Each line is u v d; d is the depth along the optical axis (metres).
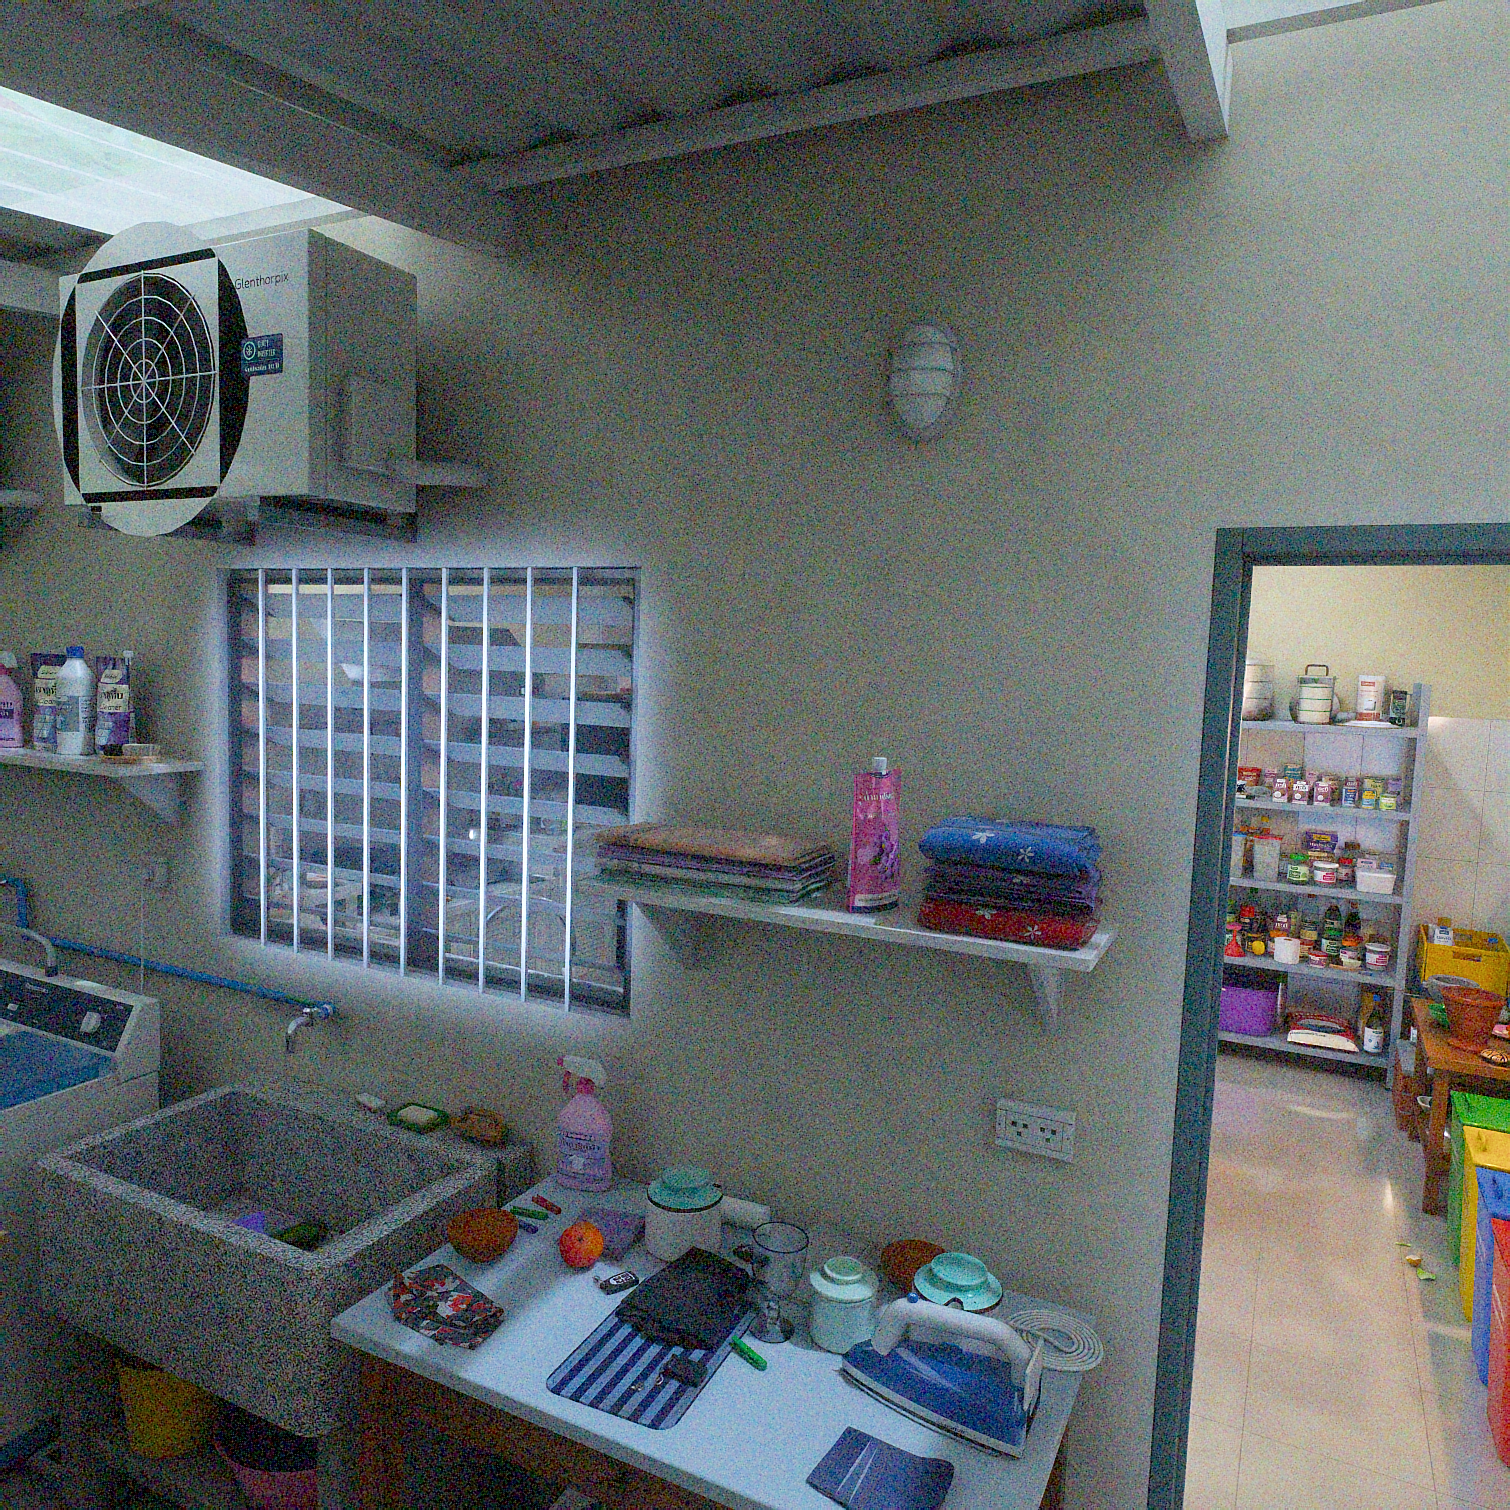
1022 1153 1.852
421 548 2.362
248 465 2.057
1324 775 5.297
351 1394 1.911
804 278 1.926
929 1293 1.648
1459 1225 3.449
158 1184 2.397
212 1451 2.243
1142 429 1.692
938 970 1.898
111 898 2.928
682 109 1.846
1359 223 1.545
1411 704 5.187
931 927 1.658
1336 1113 4.653
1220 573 1.652
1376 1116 4.635
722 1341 1.680
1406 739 5.206
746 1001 2.073
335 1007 2.529
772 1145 2.068
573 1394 1.550
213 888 2.740
